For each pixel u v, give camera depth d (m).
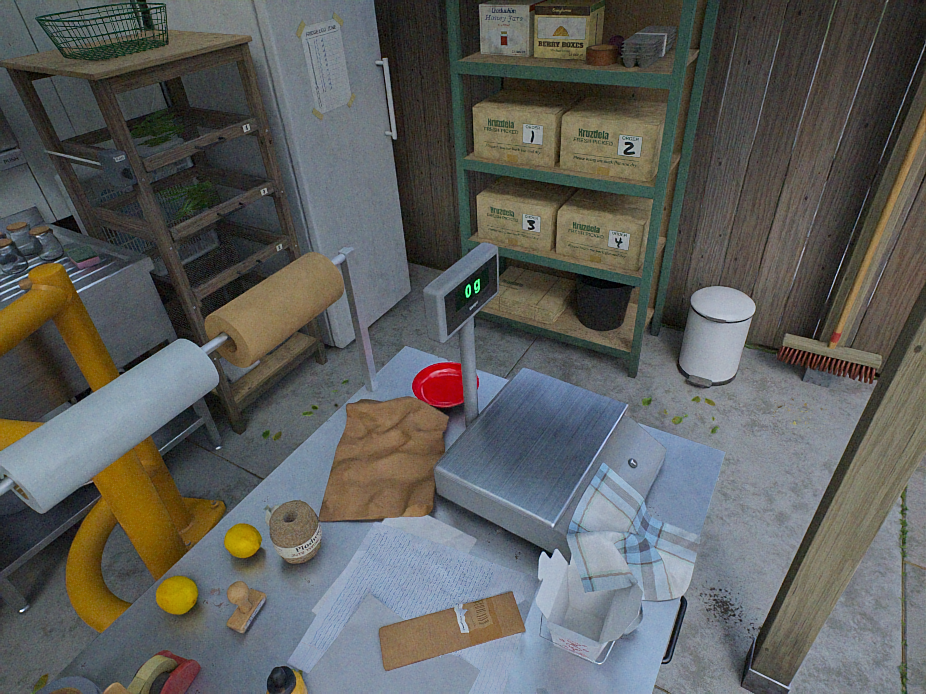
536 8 2.138
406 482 1.131
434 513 1.071
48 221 2.219
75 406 0.782
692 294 2.789
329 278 1.059
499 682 0.835
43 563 2.066
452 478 1.008
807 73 2.109
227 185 2.454
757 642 1.578
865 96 2.062
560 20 2.121
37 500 0.715
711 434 2.361
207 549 1.040
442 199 3.254
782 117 2.218
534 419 1.102
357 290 1.197
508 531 1.032
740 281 2.637
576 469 1.000
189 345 0.880
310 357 2.922
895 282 2.325
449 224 3.325
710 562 1.918
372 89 2.582
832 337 2.359
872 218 2.115
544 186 2.646
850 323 2.347
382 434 1.217
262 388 2.555
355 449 1.204
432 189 3.253
